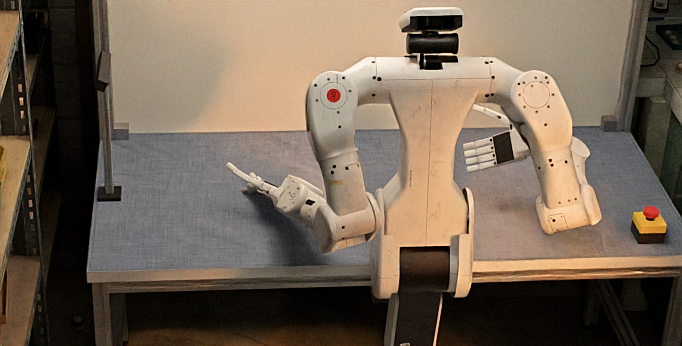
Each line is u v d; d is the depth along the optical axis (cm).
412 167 302.8
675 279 349.7
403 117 298.0
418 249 312.4
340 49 380.0
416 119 298.5
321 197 328.0
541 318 437.2
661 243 346.4
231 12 371.0
